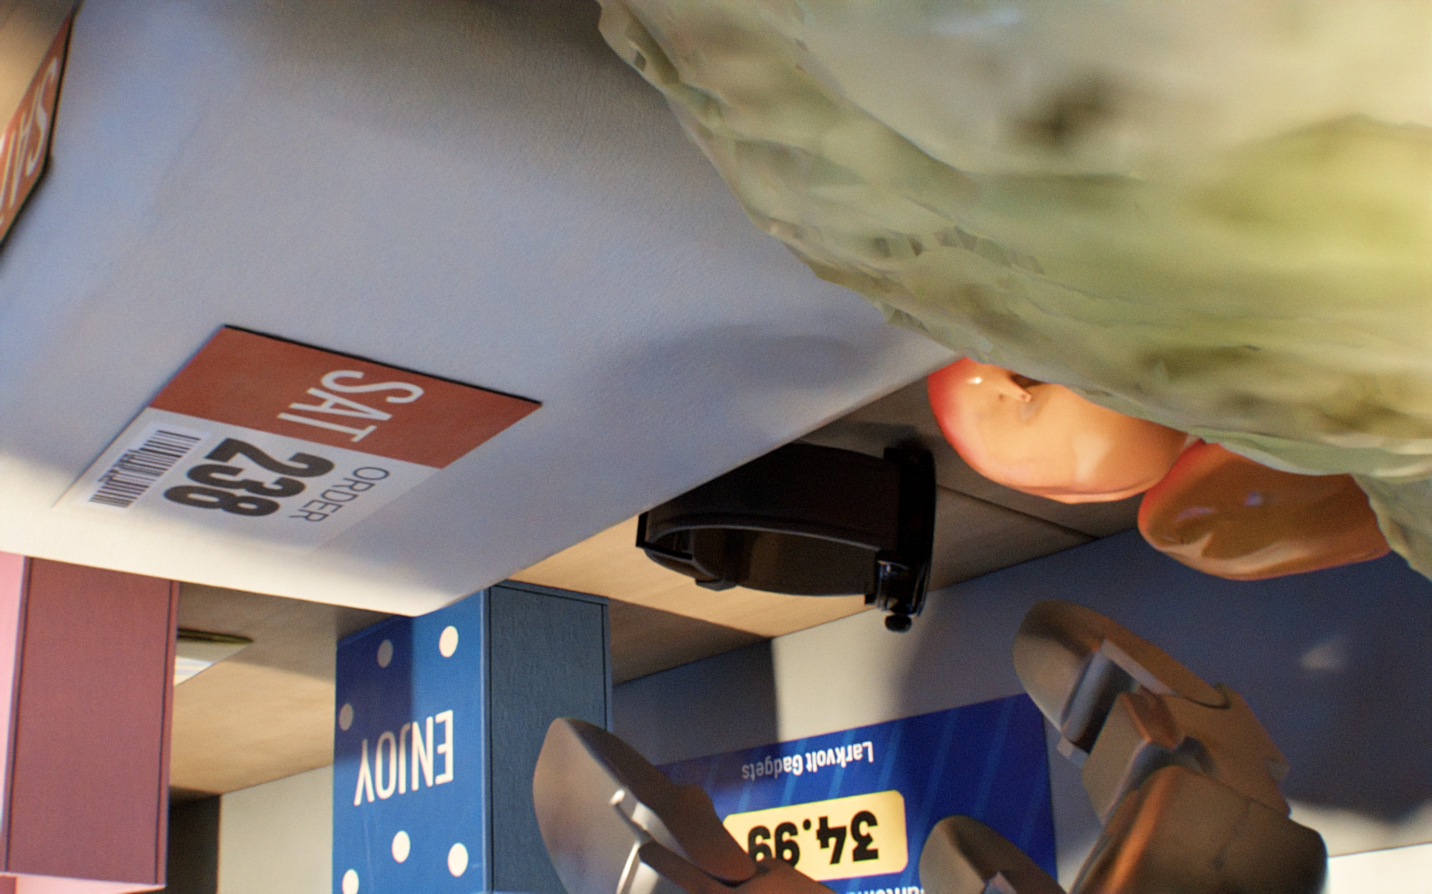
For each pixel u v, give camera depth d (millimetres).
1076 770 433
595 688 462
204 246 169
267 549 276
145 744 386
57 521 256
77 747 371
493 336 196
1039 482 257
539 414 222
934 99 50
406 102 148
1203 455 320
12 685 362
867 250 67
